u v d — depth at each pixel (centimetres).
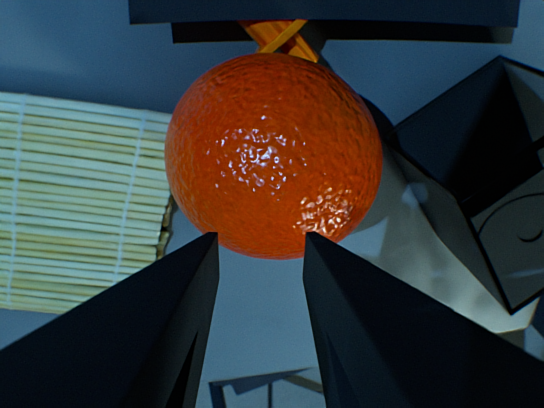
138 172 23.9
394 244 30.1
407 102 25.9
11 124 21.8
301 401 143.9
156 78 23.0
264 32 20.8
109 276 26.5
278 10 20.1
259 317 30.8
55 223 24.6
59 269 25.8
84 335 5.1
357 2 20.5
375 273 6.8
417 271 31.4
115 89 22.9
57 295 26.1
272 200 16.8
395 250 30.3
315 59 21.5
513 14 22.0
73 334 5.1
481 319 34.7
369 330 5.3
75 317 5.5
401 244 30.2
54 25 21.0
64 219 24.7
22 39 21.0
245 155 16.5
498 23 22.1
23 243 24.9
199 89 18.2
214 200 17.5
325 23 23.2
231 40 22.8
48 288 25.9
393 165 27.5
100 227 25.2
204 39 22.5
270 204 16.8
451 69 25.4
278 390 139.9
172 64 22.8
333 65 24.2
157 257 27.1
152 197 24.8
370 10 20.7
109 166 23.6
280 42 20.6
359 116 17.6
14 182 23.1
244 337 31.3
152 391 5.0
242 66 17.8
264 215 17.1
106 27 21.5
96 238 25.4
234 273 28.9
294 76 17.0
